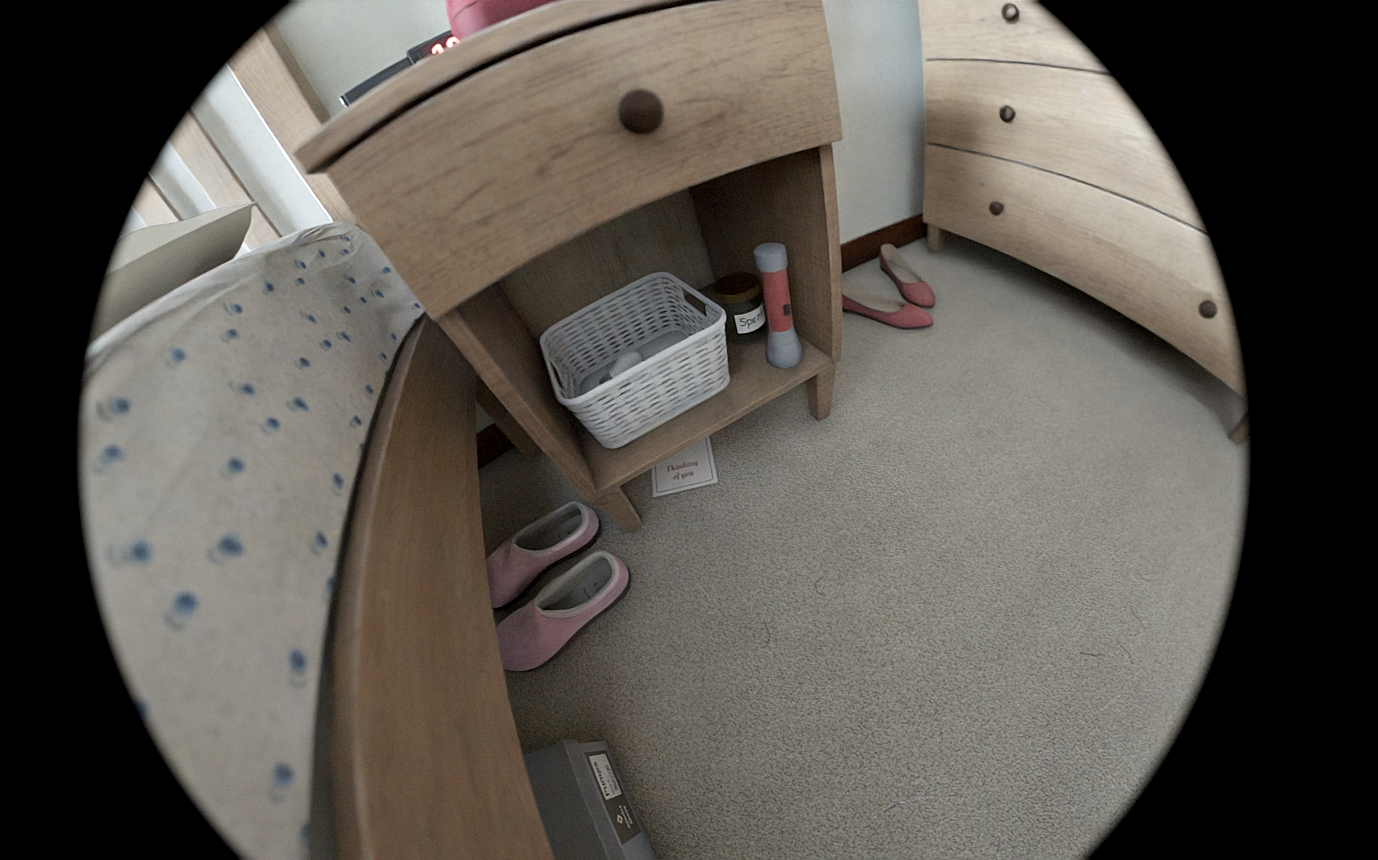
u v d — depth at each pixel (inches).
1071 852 5.80
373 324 14.63
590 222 10.35
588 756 14.21
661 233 25.52
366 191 7.00
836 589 18.07
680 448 20.31
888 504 19.79
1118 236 13.61
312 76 10.20
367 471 10.01
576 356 25.46
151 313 3.88
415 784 5.03
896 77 21.76
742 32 7.39
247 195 11.23
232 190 10.52
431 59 5.45
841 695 14.79
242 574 4.59
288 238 9.74
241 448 5.69
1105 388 17.51
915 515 18.79
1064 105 11.67
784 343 20.00
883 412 23.64
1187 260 9.53
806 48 8.09
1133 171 10.15
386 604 7.47
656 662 18.69
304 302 9.97
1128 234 12.81
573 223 10.17
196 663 3.00
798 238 16.81
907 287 29.32
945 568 16.44
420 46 7.63
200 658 3.10
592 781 12.80
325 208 13.69
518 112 7.38
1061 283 24.74
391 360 15.05
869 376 25.91
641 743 16.11
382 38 10.72
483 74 6.32
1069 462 16.30
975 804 9.32
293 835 2.85
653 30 6.83
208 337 5.50
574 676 19.38
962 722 11.82
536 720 18.17
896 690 13.97
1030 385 20.37
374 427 12.68
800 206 15.10
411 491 10.94
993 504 17.21
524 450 30.92
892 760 12.08
